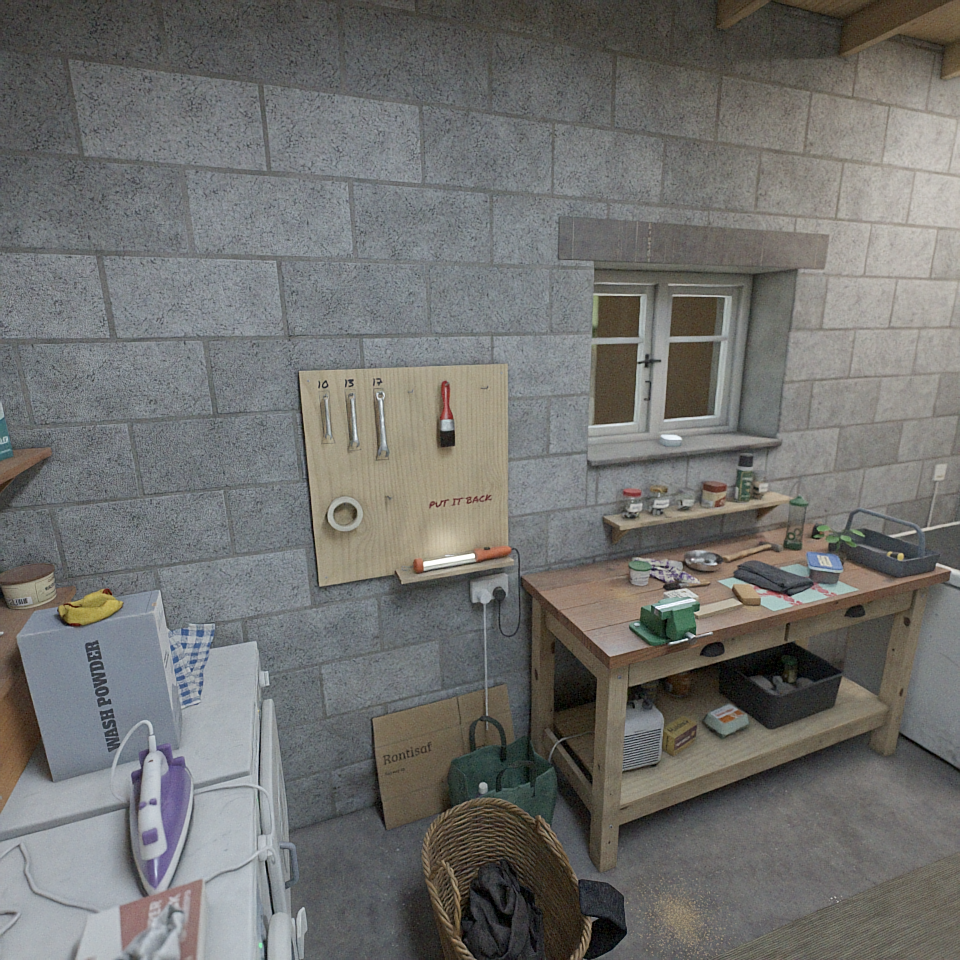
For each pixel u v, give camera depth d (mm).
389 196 1710
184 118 1481
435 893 1503
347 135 1630
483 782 2033
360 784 2170
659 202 2049
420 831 2103
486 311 1907
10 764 1193
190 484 1696
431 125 1705
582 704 2496
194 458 1684
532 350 2003
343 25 1563
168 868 1003
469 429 1964
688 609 1674
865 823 2112
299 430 1775
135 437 1614
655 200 2041
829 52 2161
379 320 1785
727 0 1906
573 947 1515
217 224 1565
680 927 1753
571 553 2277
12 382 1481
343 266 1708
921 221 2556
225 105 1507
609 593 2046
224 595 1812
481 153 1778
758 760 2146
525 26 1737
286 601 1892
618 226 2007
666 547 2457
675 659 1831
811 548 2439
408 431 1885
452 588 2114
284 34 1518
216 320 1619
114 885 1013
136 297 1536
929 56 2346
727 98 2050
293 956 1263
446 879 1750
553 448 2130
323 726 2054
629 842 2046
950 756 2344
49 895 990
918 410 2862
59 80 1374
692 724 2170
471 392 1934
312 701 2014
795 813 2159
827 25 2132
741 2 1856
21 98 1356
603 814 1865
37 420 1520
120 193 1470
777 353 2501
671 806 2199
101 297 1508
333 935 1743
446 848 1757
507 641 2265
